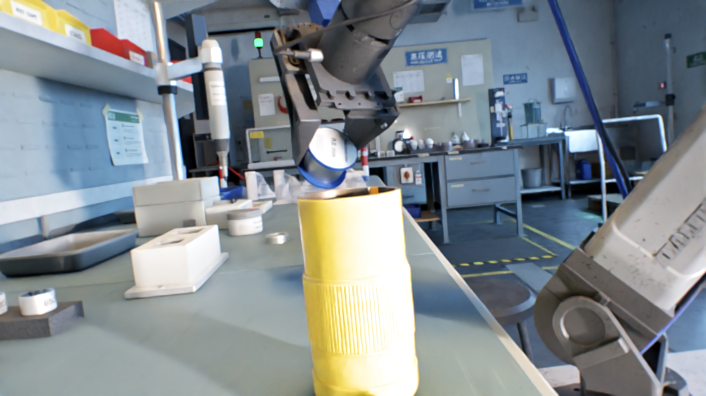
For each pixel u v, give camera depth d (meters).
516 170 4.189
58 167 1.021
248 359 0.322
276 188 1.371
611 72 6.739
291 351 0.328
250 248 0.705
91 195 1.102
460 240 4.277
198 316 0.419
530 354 1.281
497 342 0.314
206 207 0.917
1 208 0.820
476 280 1.418
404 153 4.429
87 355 0.353
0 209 0.818
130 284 0.554
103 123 1.224
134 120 1.398
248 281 0.521
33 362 0.349
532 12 6.579
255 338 0.357
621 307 0.285
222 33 6.412
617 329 0.281
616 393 0.285
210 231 0.602
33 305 0.410
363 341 0.226
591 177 6.385
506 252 3.682
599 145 3.468
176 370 0.314
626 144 6.214
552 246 3.760
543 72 6.714
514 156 4.177
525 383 0.260
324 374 0.237
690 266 0.268
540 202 6.075
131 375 0.313
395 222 0.234
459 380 0.269
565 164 6.837
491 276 3.114
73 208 1.028
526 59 6.693
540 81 6.724
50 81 1.021
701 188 0.264
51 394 0.296
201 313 0.427
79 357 0.351
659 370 0.293
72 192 1.029
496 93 4.207
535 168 6.491
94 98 1.192
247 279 0.530
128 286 0.546
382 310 0.227
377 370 0.229
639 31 6.131
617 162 0.335
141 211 0.902
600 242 0.288
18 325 0.401
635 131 6.218
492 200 4.193
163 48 1.023
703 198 0.264
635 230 0.280
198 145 6.405
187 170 6.213
